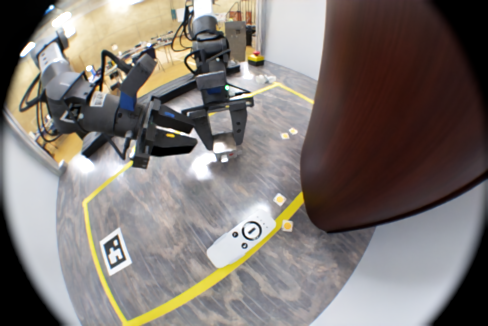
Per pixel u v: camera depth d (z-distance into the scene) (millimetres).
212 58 222
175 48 5094
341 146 127
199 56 224
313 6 340
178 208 262
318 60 531
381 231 192
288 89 528
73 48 3155
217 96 243
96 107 103
